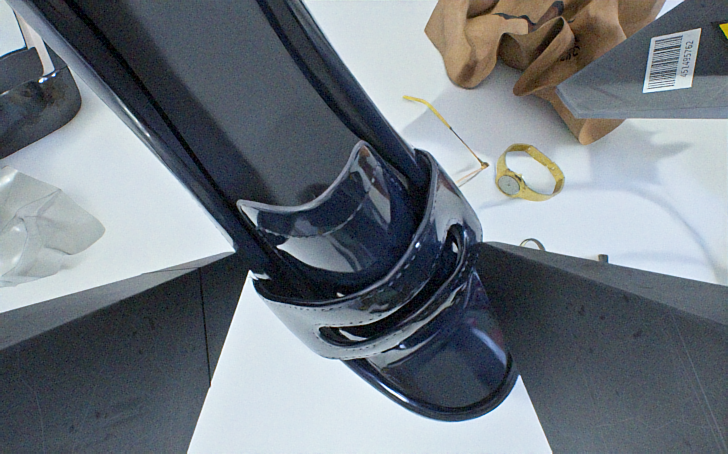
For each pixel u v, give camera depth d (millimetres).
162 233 278
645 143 268
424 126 289
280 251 64
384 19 328
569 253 247
